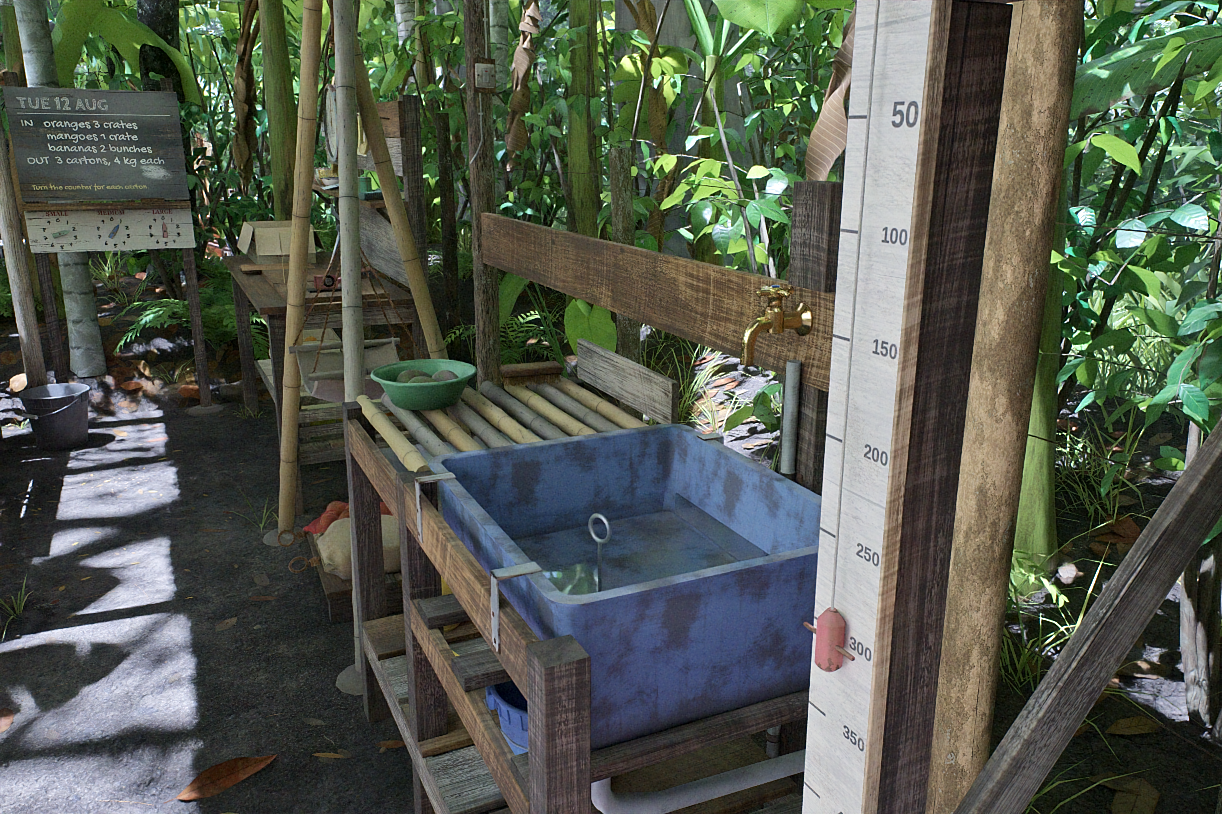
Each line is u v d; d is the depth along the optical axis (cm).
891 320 78.9
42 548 333.8
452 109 539.7
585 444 180.6
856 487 85.5
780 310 154.8
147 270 658.3
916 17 72.9
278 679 254.1
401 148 344.8
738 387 431.6
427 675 180.1
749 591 130.3
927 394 82.1
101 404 491.1
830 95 255.5
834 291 154.2
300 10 1188.3
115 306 586.7
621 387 219.3
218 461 421.2
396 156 352.0
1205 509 108.0
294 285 295.0
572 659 112.3
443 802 167.7
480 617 132.7
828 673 92.6
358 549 223.0
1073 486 312.9
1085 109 239.2
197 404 506.5
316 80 268.1
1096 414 352.2
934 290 79.5
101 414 486.8
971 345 82.9
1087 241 314.9
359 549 223.1
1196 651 216.7
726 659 132.7
